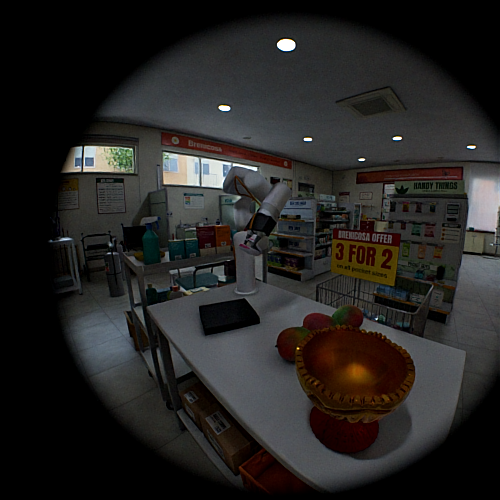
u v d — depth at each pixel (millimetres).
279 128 4577
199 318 816
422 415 400
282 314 867
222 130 4651
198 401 927
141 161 4159
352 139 5161
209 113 3734
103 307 2391
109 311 2307
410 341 679
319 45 1996
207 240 1231
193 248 1175
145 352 1355
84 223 3563
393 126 4148
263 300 999
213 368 551
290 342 564
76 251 3513
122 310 2363
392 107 3278
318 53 2137
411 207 2542
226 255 1269
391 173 7799
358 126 4302
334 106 3468
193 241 1169
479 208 6107
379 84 2687
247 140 5412
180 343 651
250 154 6159
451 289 2348
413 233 2466
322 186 9072
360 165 8126
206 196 5396
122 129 3755
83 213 3523
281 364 578
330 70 2460
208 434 803
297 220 3470
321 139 5266
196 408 887
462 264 4968
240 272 1042
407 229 2612
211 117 3919
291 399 461
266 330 748
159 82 2548
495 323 2121
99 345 1666
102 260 3896
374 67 2313
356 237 946
